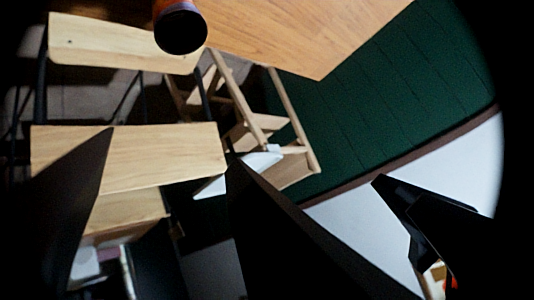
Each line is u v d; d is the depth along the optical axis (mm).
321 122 1190
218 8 241
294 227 57
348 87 1070
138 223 1182
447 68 759
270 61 361
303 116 1272
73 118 1282
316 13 299
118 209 831
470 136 723
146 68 636
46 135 416
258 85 1530
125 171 507
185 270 2609
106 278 4051
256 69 1534
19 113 1041
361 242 1059
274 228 62
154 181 541
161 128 598
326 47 380
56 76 979
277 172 1220
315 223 61
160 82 1328
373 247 1014
